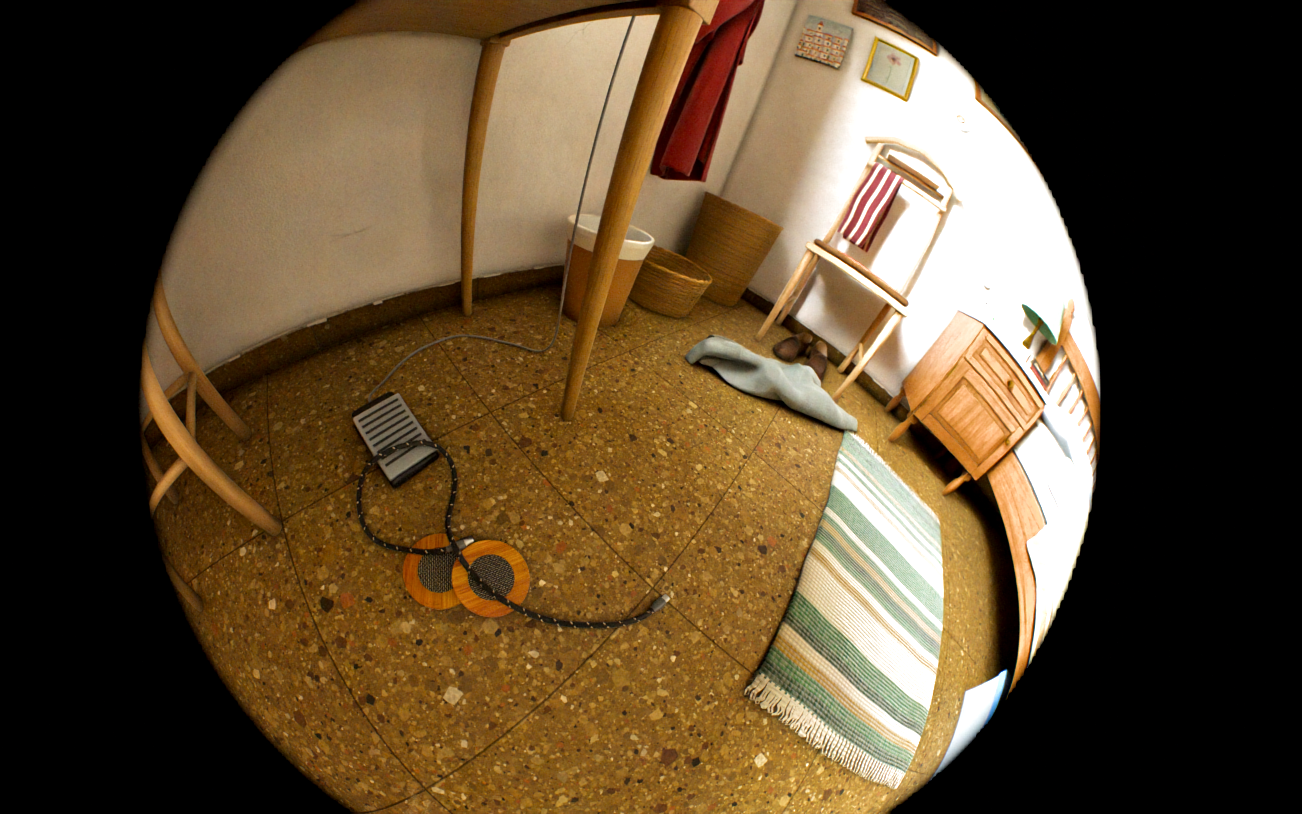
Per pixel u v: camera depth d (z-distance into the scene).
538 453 0.494
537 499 0.436
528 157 0.586
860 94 0.634
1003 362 0.516
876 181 0.736
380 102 0.278
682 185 1.060
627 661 0.308
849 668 0.325
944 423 0.739
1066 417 0.315
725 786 0.194
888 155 0.662
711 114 0.661
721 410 0.721
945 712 0.216
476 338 0.653
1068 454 0.283
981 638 0.355
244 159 0.138
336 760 0.095
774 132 0.977
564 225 0.822
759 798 0.175
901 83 0.468
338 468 0.352
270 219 0.257
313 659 0.175
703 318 1.096
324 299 0.442
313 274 0.393
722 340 0.789
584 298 0.394
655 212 1.070
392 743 0.153
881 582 0.465
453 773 0.155
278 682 0.123
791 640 0.355
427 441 0.395
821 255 0.813
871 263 0.981
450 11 0.152
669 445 0.591
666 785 0.195
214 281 0.209
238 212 0.191
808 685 0.302
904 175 0.709
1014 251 0.471
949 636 0.372
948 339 0.771
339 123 0.250
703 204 1.108
